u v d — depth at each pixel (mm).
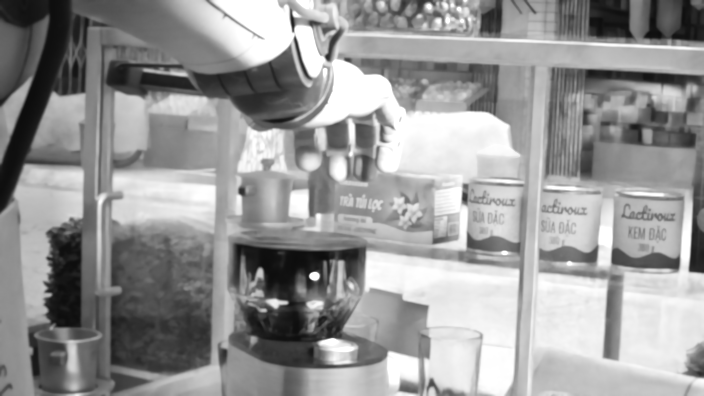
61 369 1221
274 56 669
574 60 1165
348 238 1105
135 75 775
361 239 1104
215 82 704
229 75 701
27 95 308
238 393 1053
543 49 1177
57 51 304
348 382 1010
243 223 1444
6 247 330
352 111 851
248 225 1443
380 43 1245
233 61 632
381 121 953
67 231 3494
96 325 1424
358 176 1000
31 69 312
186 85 788
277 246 1029
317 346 1022
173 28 536
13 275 336
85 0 419
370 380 1027
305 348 1047
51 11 300
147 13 495
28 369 351
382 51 1245
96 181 1406
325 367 1001
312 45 707
